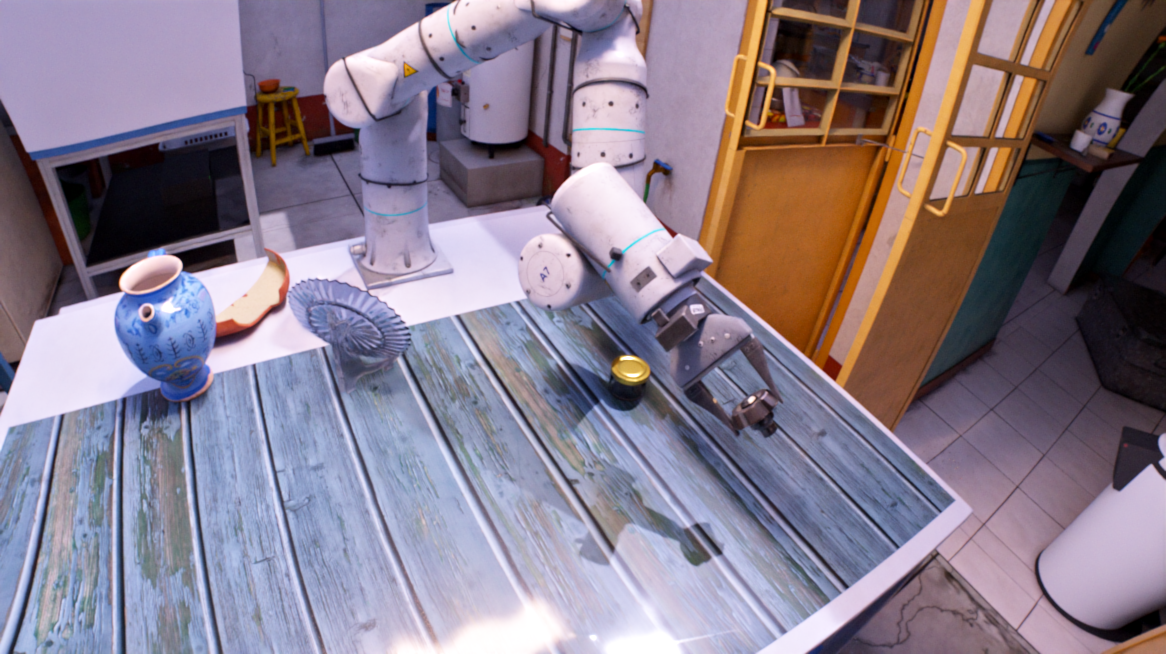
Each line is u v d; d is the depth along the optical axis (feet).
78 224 8.295
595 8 2.363
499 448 2.761
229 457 2.505
